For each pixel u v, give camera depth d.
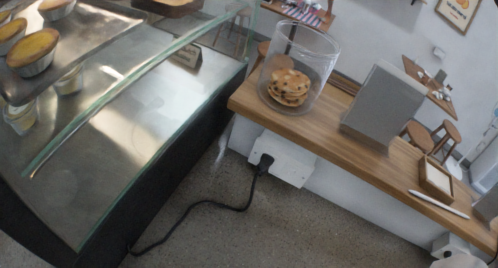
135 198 0.331
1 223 0.109
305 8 1.857
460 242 0.424
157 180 0.380
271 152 0.489
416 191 0.393
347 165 0.418
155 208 0.428
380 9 1.936
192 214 0.480
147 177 0.340
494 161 1.808
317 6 2.037
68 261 0.214
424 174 0.412
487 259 0.417
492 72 1.557
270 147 0.482
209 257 0.434
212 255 0.438
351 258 0.481
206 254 0.436
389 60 2.220
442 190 0.390
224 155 0.584
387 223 0.526
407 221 0.491
